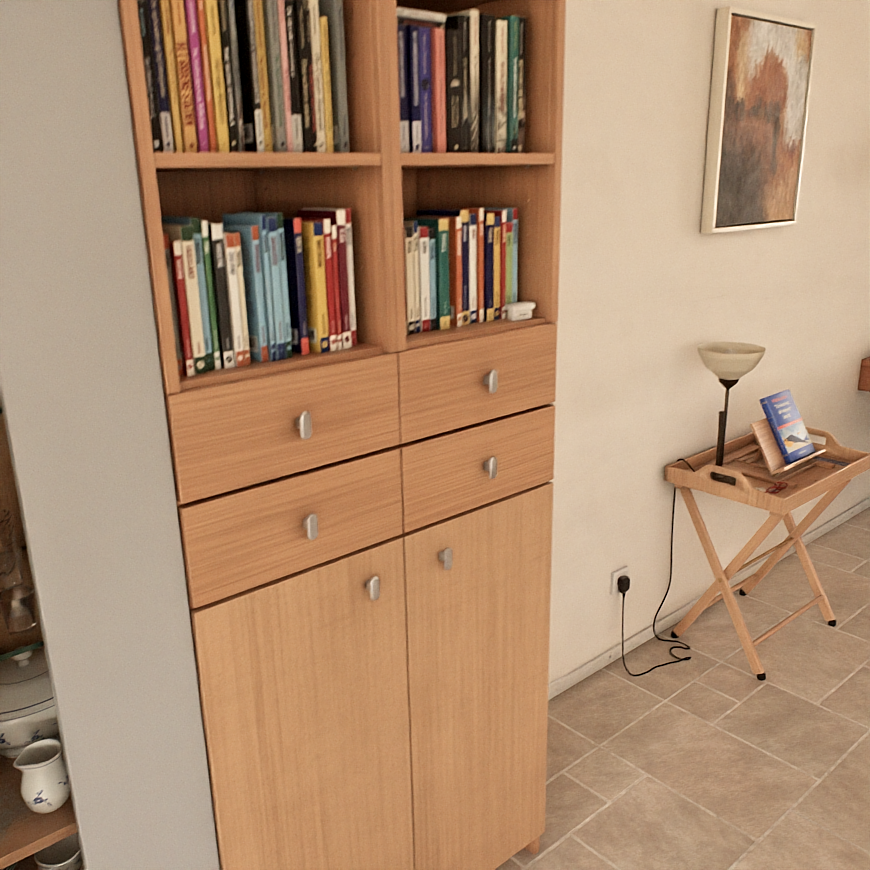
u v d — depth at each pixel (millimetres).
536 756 1941
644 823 2151
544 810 2012
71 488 1107
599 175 2305
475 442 1583
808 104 2863
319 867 1551
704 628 3065
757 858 2034
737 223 2740
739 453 3000
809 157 3040
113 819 1254
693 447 2938
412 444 1482
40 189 1006
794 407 2889
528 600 1795
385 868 1674
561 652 2673
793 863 2017
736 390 3051
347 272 1372
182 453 1192
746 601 3251
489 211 1617
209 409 1205
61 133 1008
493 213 1581
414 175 1864
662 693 2687
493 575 1701
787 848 2062
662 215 2533
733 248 2834
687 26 2419
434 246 1508
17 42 958
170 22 1111
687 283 2698
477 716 1764
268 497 1304
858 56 3120
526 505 1723
